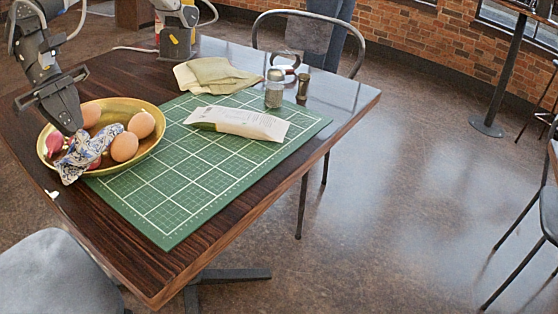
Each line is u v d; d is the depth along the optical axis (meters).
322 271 1.323
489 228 1.609
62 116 0.448
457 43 3.159
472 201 1.784
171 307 1.096
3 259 0.620
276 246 1.404
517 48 2.182
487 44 2.987
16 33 0.399
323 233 1.494
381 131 2.294
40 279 0.619
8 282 0.579
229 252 1.346
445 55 3.287
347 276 1.313
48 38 0.380
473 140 2.382
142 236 0.420
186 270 0.395
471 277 1.337
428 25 3.239
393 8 3.351
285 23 4.095
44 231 0.728
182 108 0.697
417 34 3.347
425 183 1.875
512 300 1.225
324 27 1.395
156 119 0.632
